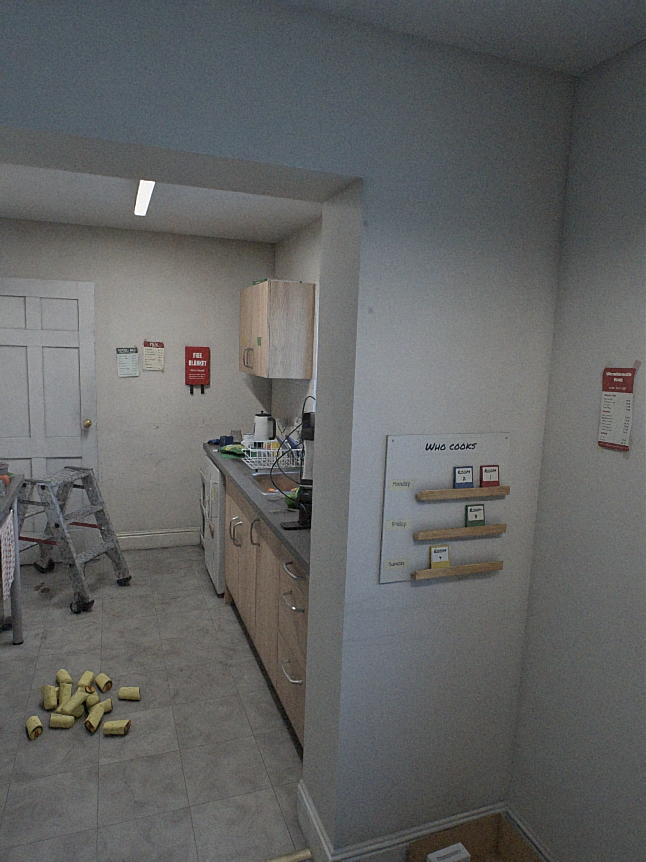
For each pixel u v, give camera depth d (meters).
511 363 1.676
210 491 3.617
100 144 1.262
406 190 1.484
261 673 2.892
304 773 1.981
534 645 1.810
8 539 2.755
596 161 1.546
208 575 4.072
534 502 1.784
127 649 3.066
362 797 1.732
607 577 1.537
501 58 1.519
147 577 3.998
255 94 1.322
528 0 1.265
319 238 3.584
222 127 1.309
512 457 1.729
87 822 1.962
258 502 2.650
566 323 1.660
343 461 1.598
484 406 1.667
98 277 4.138
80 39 1.188
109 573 4.040
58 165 1.430
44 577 3.931
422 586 1.689
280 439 3.443
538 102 1.576
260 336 3.753
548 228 1.649
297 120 1.363
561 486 1.690
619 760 1.508
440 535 1.632
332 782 1.723
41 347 3.938
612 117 1.494
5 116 1.164
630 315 1.455
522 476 1.753
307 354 3.719
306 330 3.692
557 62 1.533
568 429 1.660
